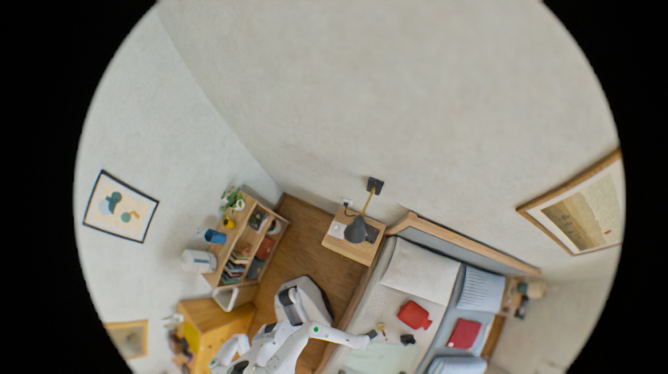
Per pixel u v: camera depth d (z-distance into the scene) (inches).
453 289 37.15
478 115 8.42
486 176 13.11
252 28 6.64
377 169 23.44
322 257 63.34
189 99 15.92
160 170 15.41
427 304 35.38
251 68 12.09
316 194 51.55
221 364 9.95
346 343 21.65
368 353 29.32
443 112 10.29
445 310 34.57
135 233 9.80
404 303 36.22
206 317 25.42
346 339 22.12
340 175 30.94
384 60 8.47
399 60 7.98
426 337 30.30
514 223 15.62
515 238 18.30
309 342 45.79
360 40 7.40
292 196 73.22
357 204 42.46
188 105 16.46
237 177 41.91
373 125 15.80
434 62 6.84
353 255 41.84
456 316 32.06
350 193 37.40
